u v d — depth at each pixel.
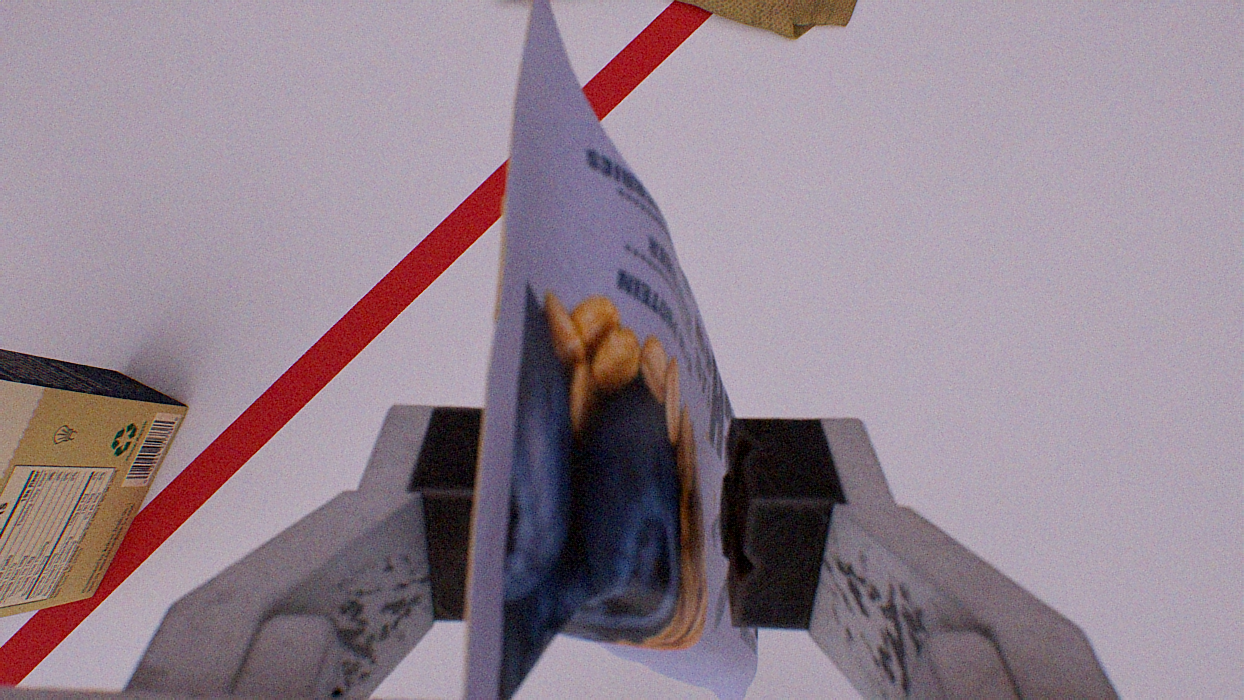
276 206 0.478
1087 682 0.071
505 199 0.071
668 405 0.091
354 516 0.086
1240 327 0.447
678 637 0.097
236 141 0.484
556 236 0.080
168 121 0.488
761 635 0.437
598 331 0.082
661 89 0.478
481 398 0.459
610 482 0.078
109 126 0.489
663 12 0.483
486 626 0.060
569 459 0.076
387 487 0.090
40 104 0.493
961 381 0.449
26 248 0.481
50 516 0.389
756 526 0.093
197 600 0.075
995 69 0.471
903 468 0.445
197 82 0.490
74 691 0.059
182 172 0.483
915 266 0.458
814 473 0.095
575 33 0.484
